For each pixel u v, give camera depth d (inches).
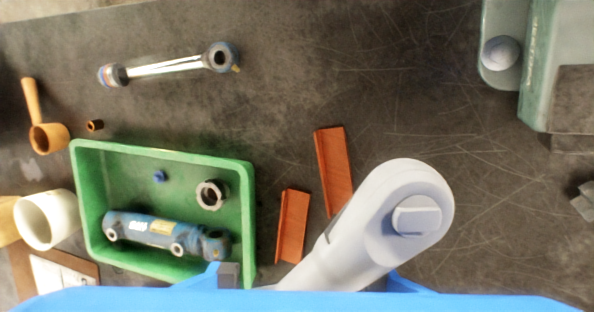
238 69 19.76
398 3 16.29
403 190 5.61
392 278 6.47
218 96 21.31
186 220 24.78
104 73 22.30
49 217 26.15
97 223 26.79
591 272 16.11
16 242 34.24
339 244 5.98
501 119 15.90
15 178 31.71
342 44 17.73
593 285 16.21
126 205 26.76
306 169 20.32
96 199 26.43
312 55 18.46
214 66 19.84
